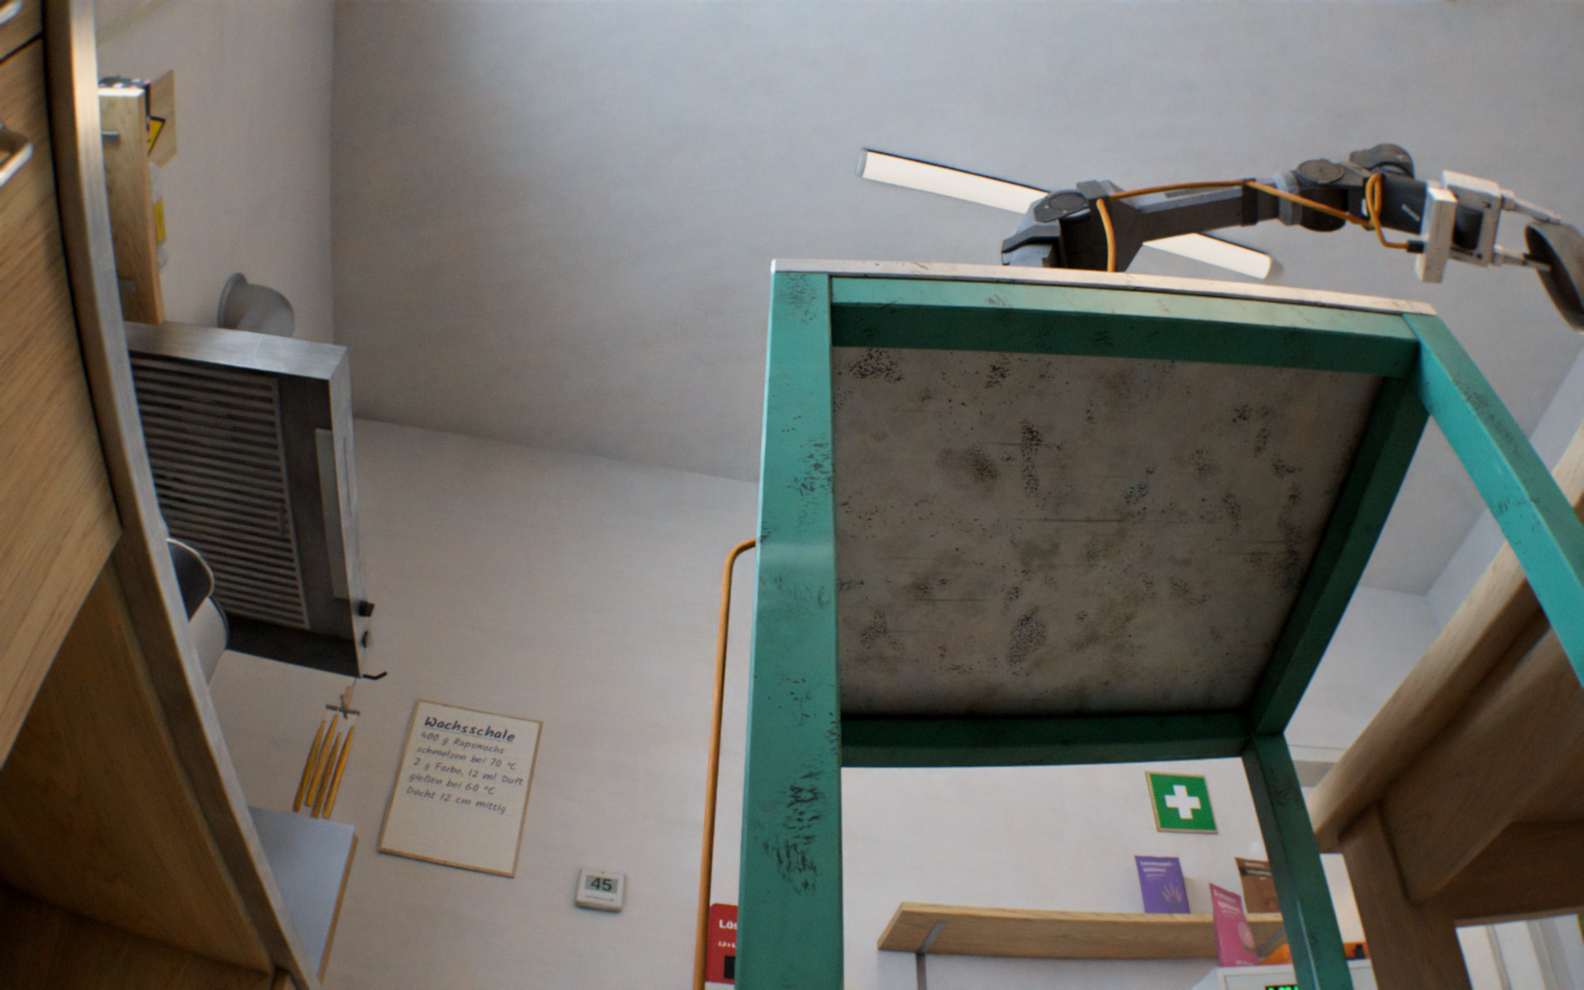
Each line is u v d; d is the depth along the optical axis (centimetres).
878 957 227.6
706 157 268.3
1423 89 242.7
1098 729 81.6
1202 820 271.7
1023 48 246.6
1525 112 242.1
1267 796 76.3
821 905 30.6
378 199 274.0
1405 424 60.0
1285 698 77.3
